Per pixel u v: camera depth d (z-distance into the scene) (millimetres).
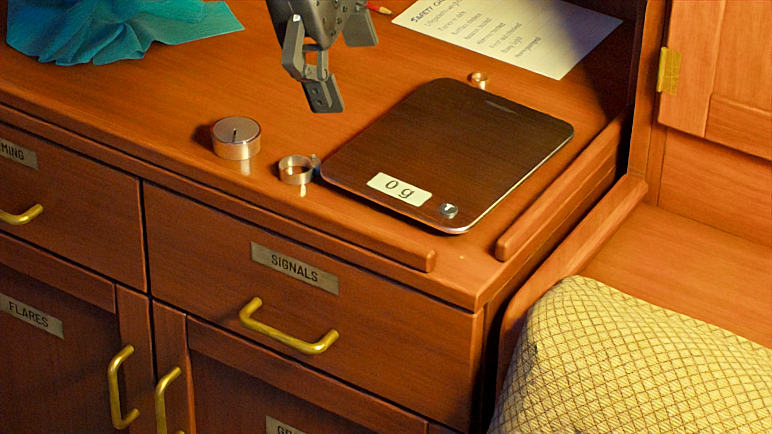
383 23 1927
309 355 1716
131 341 1864
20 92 1759
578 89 1826
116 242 1793
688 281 1635
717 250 1675
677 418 1435
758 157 1635
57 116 1740
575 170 1669
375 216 1639
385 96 1807
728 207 1682
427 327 1606
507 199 1666
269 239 1663
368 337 1656
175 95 1800
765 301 1614
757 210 1666
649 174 1714
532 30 1919
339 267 1630
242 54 1868
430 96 1775
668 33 1601
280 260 1669
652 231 1697
